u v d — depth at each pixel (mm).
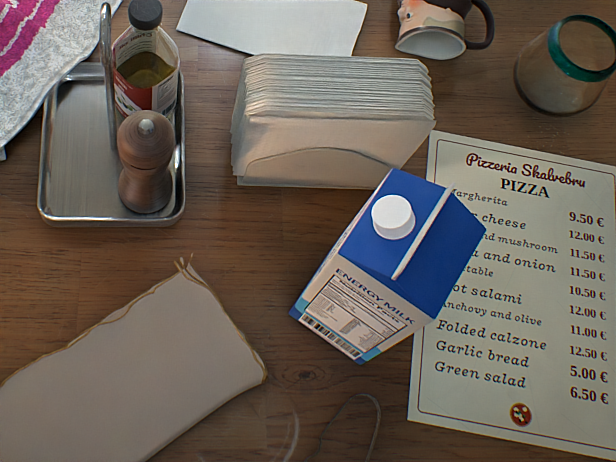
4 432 726
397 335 661
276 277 822
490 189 885
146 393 751
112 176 846
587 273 854
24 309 784
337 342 776
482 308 827
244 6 950
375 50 948
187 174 860
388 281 593
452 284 601
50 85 851
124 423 738
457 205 613
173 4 948
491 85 942
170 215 834
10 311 782
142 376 757
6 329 775
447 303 826
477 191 882
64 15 922
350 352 775
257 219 846
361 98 726
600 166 910
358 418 771
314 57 739
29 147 855
